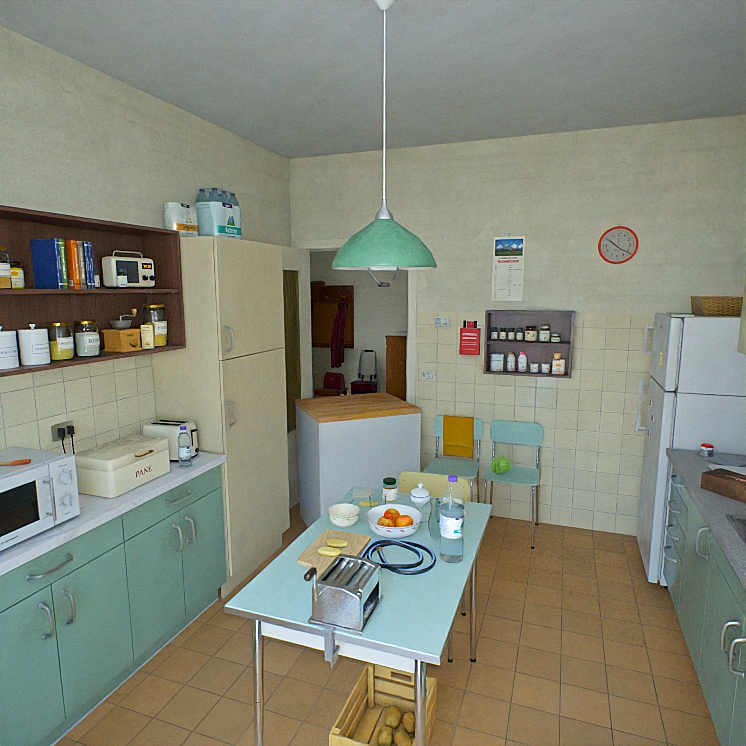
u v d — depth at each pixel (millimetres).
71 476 2033
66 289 2190
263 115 3248
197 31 2187
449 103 3046
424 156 3957
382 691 2245
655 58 2455
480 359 4034
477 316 3994
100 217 2632
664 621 2853
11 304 2199
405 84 2761
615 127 3501
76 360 2259
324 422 3541
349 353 7181
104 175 2642
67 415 2510
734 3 1982
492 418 4070
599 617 2890
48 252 2195
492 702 2299
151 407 3022
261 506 3287
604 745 2081
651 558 3133
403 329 6866
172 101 3002
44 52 2312
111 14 2050
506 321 3897
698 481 2482
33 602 1904
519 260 3818
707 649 2157
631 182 3516
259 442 3226
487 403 4066
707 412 2917
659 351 3210
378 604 1667
